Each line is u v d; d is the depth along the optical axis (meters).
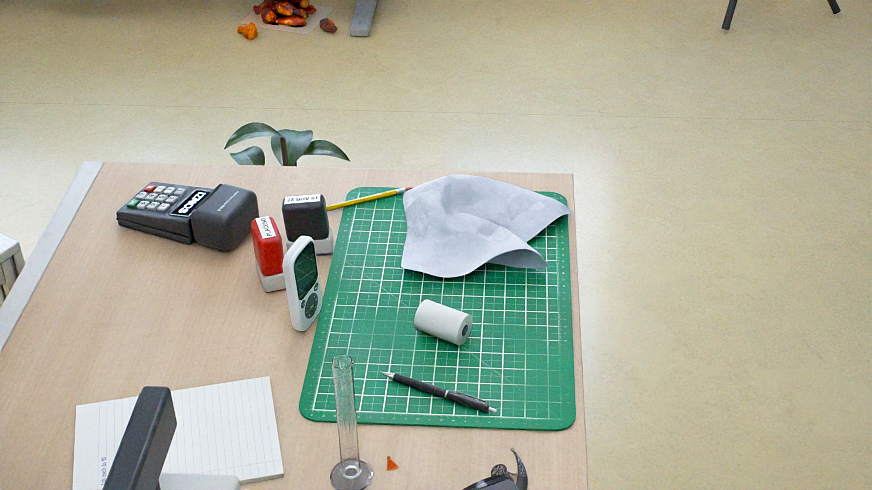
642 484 2.162
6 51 3.597
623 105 3.281
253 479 1.185
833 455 2.213
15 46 3.624
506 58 3.516
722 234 2.785
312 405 1.271
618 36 3.623
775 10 3.755
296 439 1.235
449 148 3.111
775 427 2.274
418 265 1.438
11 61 3.544
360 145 3.129
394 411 1.262
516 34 3.643
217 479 1.079
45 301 1.426
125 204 1.548
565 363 1.319
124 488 0.940
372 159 3.073
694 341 2.479
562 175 1.634
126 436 0.986
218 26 3.716
